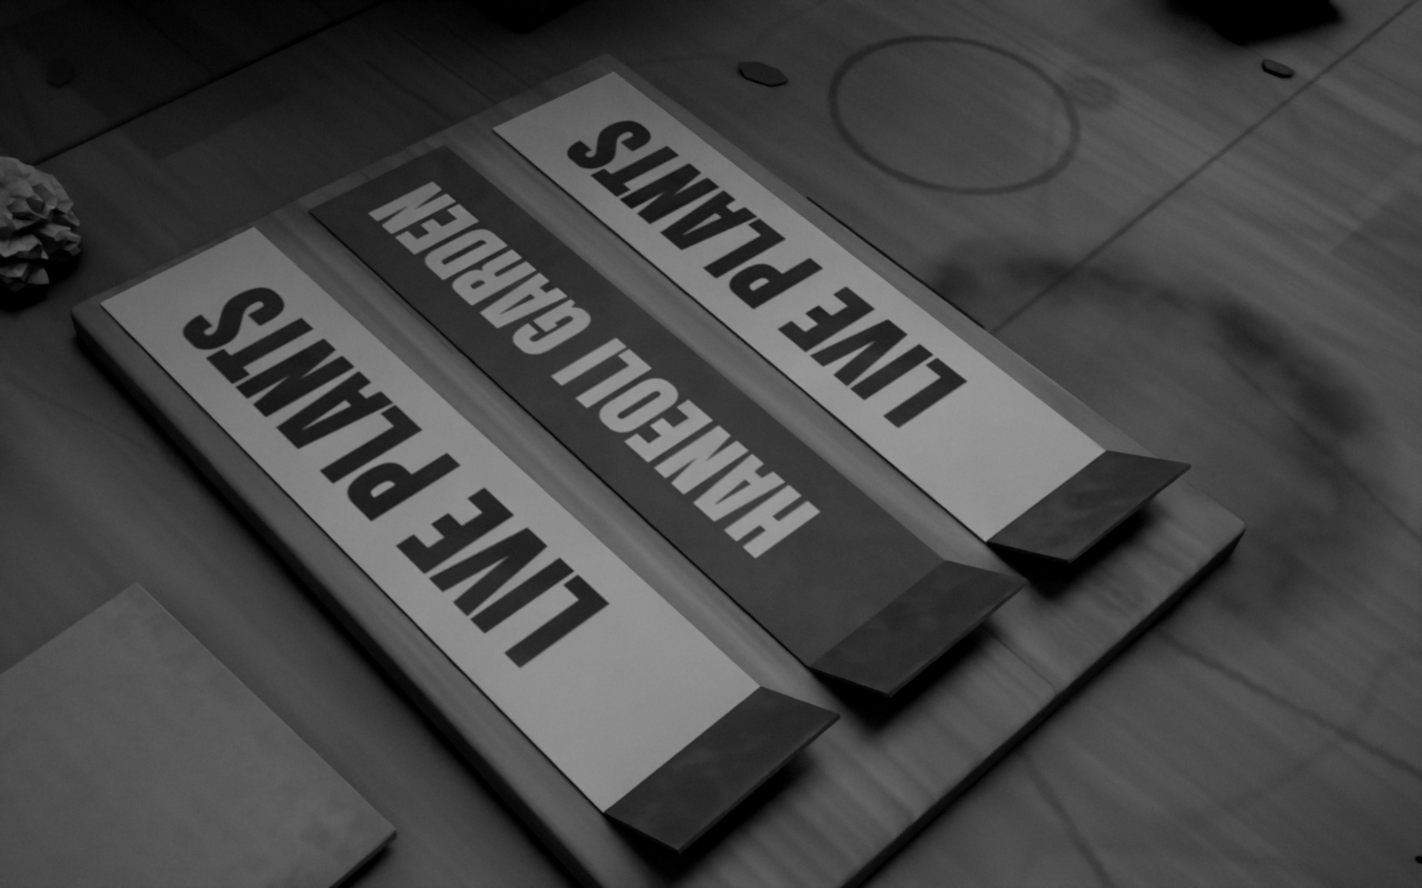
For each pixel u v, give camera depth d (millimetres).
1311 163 529
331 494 394
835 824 348
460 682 364
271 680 374
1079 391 454
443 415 413
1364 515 433
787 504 403
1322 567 420
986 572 384
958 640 363
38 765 347
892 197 501
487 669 365
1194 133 534
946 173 511
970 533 403
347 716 370
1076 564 399
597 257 456
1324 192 519
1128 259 491
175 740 353
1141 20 574
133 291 432
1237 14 561
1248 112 544
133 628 371
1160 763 378
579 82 507
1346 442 449
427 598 377
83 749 350
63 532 396
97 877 332
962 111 532
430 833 353
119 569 391
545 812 345
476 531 390
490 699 361
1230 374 463
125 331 424
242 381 415
